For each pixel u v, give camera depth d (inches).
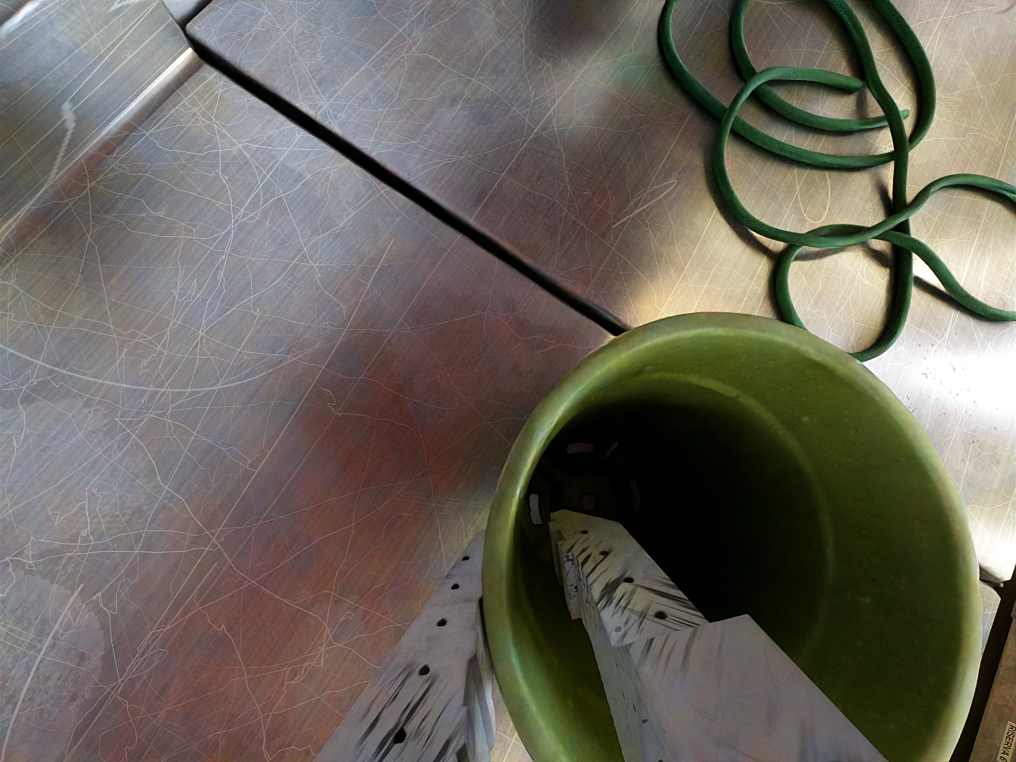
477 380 7.66
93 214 7.21
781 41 9.91
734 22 9.56
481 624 3.01
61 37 6.13
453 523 7.22
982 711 44.87
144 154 7.48
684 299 8.49
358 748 2.02
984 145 10.27
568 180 8.56
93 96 6.87
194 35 8.02
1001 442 8.99
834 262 9.13
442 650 2.58
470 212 8.16
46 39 6.01
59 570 6.34
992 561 8.51
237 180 7.64
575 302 8.47
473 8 8.89
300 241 7.62
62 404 6.69
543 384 7.82
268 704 6.44
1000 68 10.76
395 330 7.60
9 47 5.74
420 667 2.47
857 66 10.11
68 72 6.43
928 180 9.85
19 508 6.40
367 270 7.70
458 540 7.18
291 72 8.11
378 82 8.32
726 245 8.83
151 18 6.94
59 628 6.23
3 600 6.19
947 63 10.53
